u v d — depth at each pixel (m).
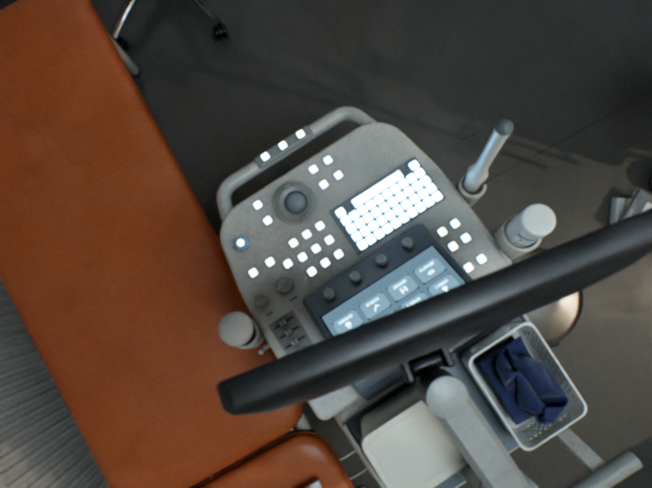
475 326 0.412
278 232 0.934
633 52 1.762
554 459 1.706
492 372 0.813
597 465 0.867
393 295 0.834
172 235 1.194
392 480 0.742
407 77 1.754
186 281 1.189
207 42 1.755
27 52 1.207
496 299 0.391
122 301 1.187
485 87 1.754
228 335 0.819
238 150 1.741
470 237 0.893
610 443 1.709
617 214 1.710
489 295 0.393
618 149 1.748
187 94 1.748
